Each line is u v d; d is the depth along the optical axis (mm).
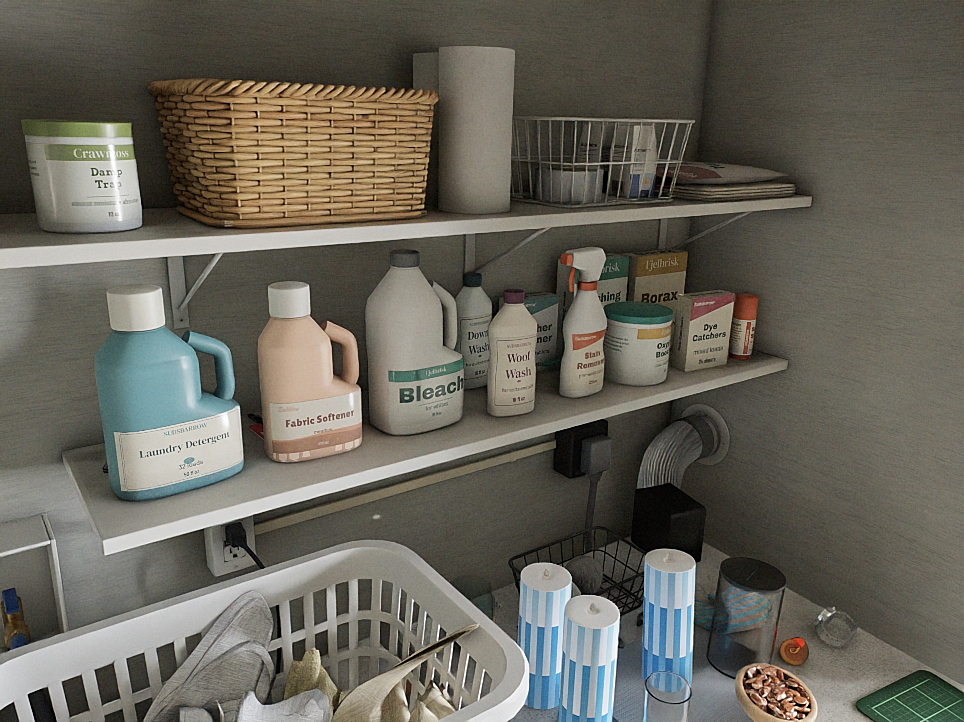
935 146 1340
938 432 1409
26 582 1135
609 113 1565
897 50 1368
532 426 1246
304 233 936
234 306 1215
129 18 1036
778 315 1639
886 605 1544
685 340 1522
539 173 1279
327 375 1086
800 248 1574
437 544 1587
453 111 1105
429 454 1135
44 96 1004
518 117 1258
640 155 1328
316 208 977
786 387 1650
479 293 1371
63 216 853
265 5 1131
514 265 1521
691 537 1528
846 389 1540
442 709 909
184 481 999
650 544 1565
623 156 1258
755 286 1674
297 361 1053
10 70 977
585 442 1661
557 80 1469
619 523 1921
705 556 1583
